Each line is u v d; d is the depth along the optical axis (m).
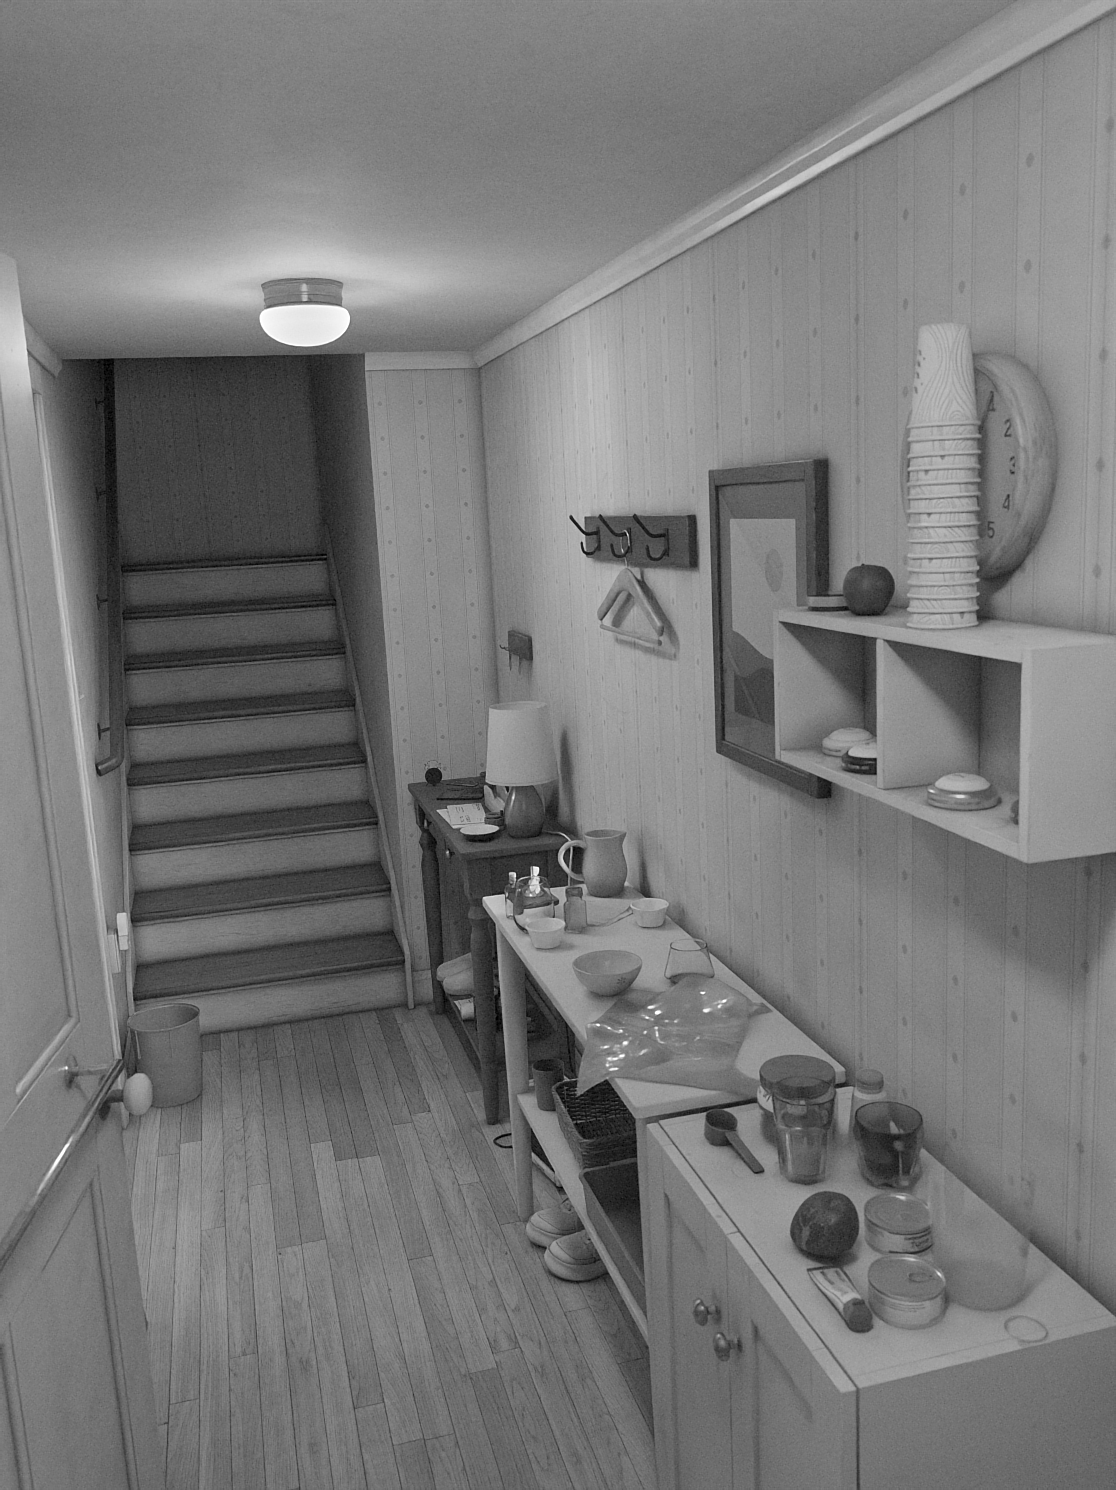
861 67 1.536
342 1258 2.960
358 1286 2.850
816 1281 1.490
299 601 5.573
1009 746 1.521
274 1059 4.065
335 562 5.643
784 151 1.887
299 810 4.966
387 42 1.376
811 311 1.909
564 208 2.194
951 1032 1.720
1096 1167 1.446
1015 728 1.506
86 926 1.712
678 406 2.471
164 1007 3.902
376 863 4.856
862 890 1.928
